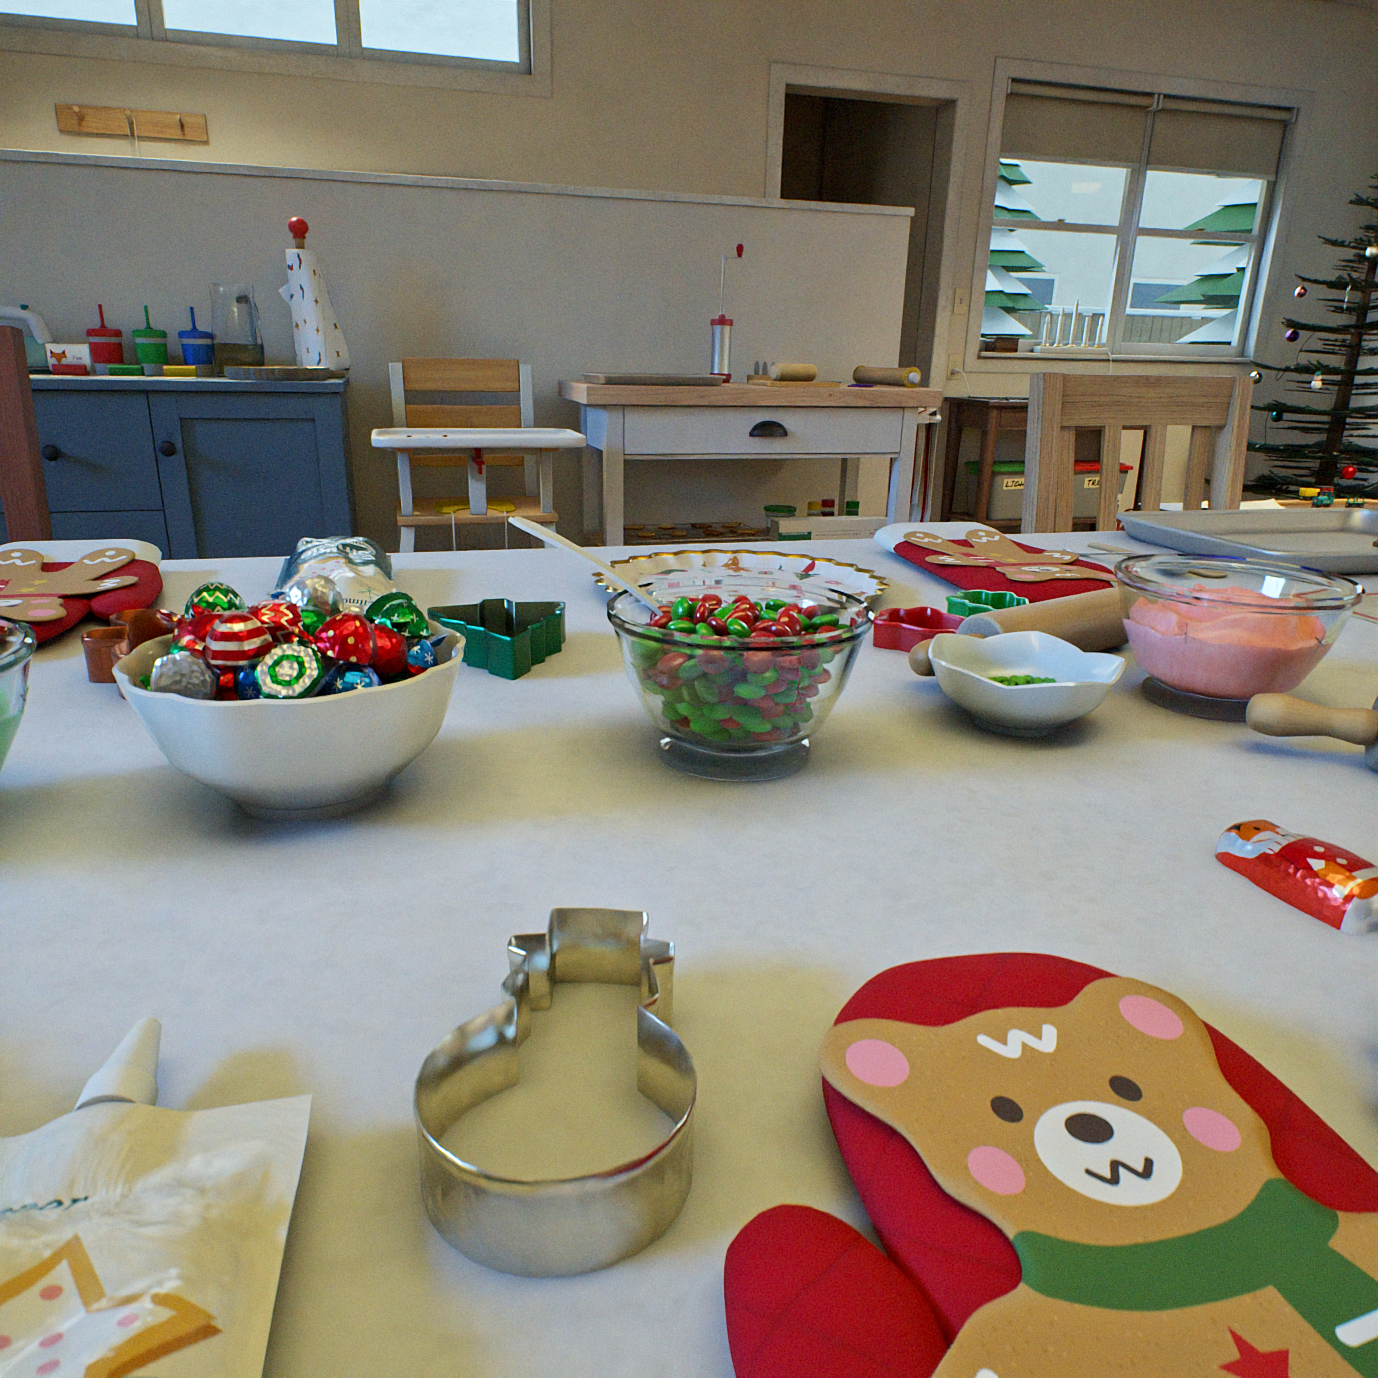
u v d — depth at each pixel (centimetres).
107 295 246.5
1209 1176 20.6
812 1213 20.1
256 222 250.1
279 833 38.3
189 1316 17.0
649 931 32.3
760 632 42.0
